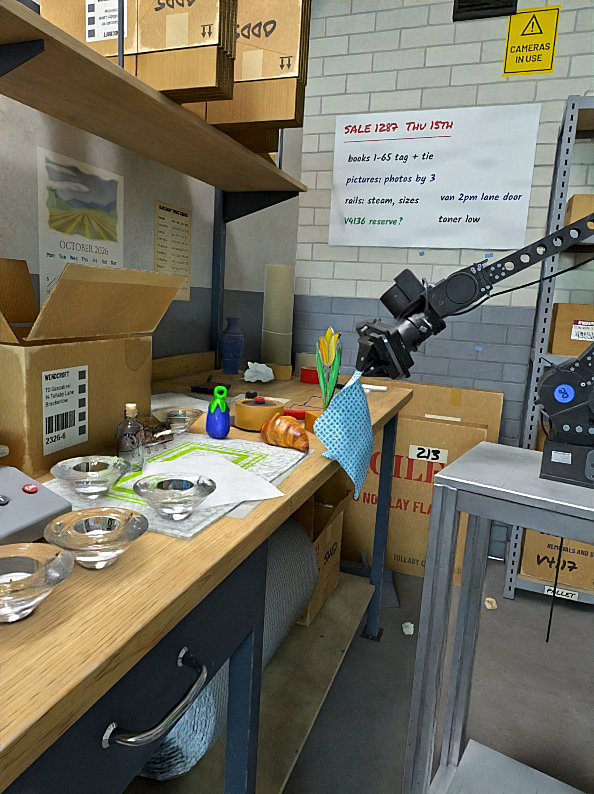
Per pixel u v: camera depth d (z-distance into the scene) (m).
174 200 1.736
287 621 1.372
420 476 2.355
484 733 1.543
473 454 1.059
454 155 2.448
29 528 0.567
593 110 2.045
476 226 2.456
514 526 2.220
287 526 1.546
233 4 1.041
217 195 1.942
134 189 1.548
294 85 1.174
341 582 1.936
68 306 0.771
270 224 2.443
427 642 0.967
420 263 2.575
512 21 2.308
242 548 0.637
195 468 0.860
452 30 2.394
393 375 0.953
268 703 1.338
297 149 2.640
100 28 1.087
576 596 2.171
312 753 1.441
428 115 2.463
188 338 1.905
